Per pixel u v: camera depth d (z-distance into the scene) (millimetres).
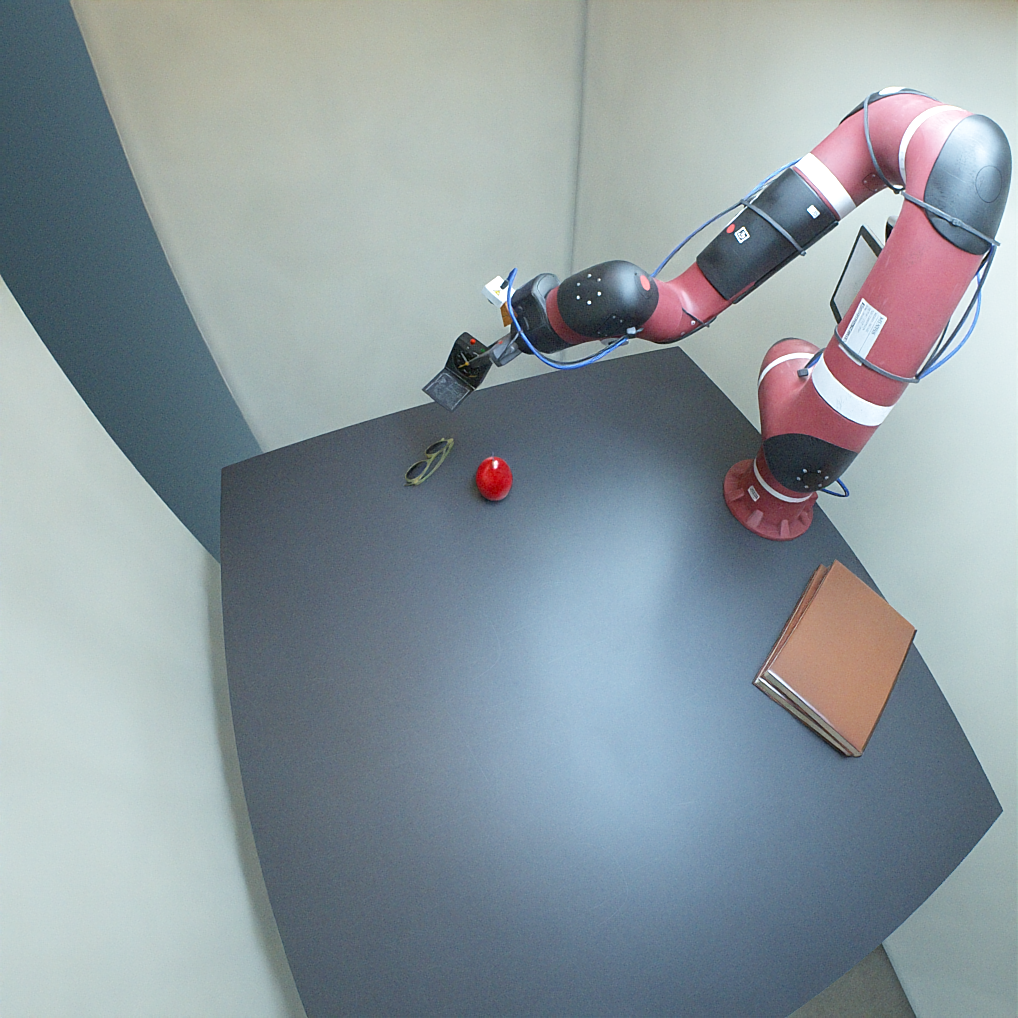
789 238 444
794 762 614
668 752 643
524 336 620
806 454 516
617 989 440
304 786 614
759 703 676
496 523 887
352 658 737
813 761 611
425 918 509
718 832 565
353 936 486
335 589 810
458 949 483
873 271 350
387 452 995
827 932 447
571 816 595
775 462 572
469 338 750
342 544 864
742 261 494
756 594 790
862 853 510
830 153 364
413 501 919
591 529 876
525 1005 432
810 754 618
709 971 442
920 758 582
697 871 535
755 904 493
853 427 450
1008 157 198
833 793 576
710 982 432
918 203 268
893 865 487
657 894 520
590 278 511
